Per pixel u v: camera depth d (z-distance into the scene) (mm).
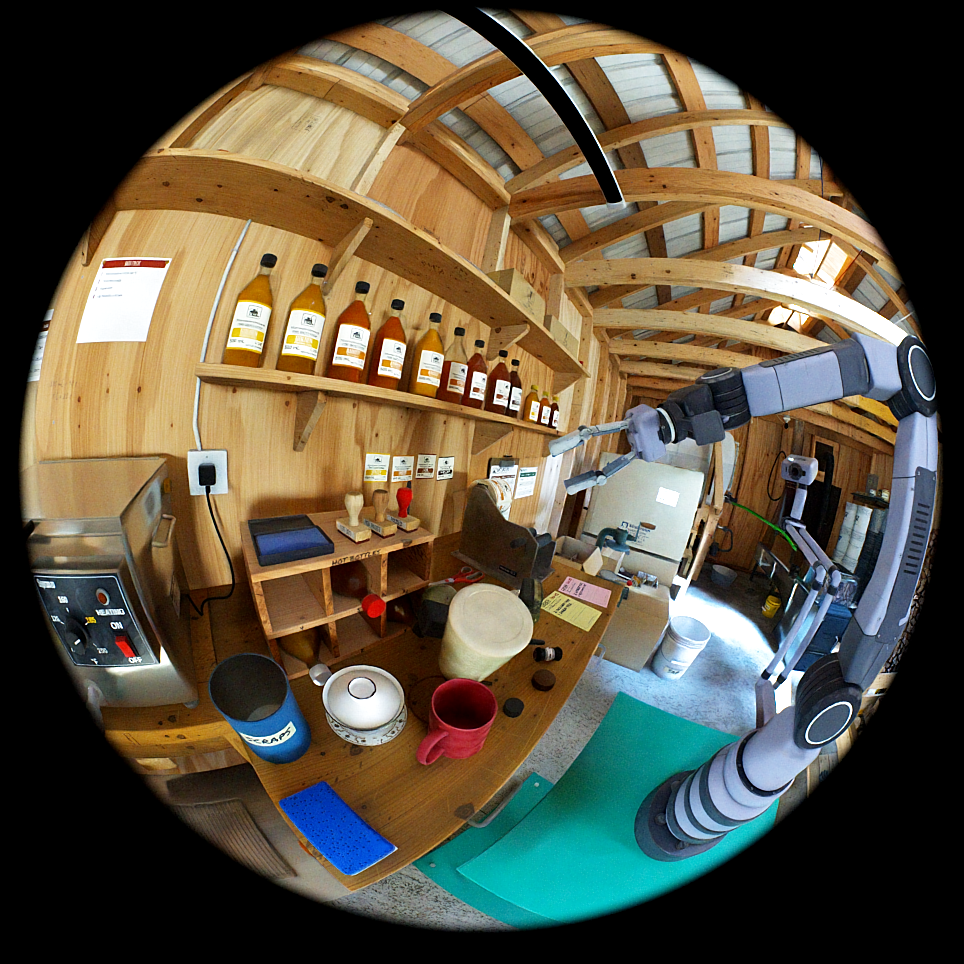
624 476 1839
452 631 266
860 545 988
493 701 258
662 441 235
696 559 2018
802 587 1100
